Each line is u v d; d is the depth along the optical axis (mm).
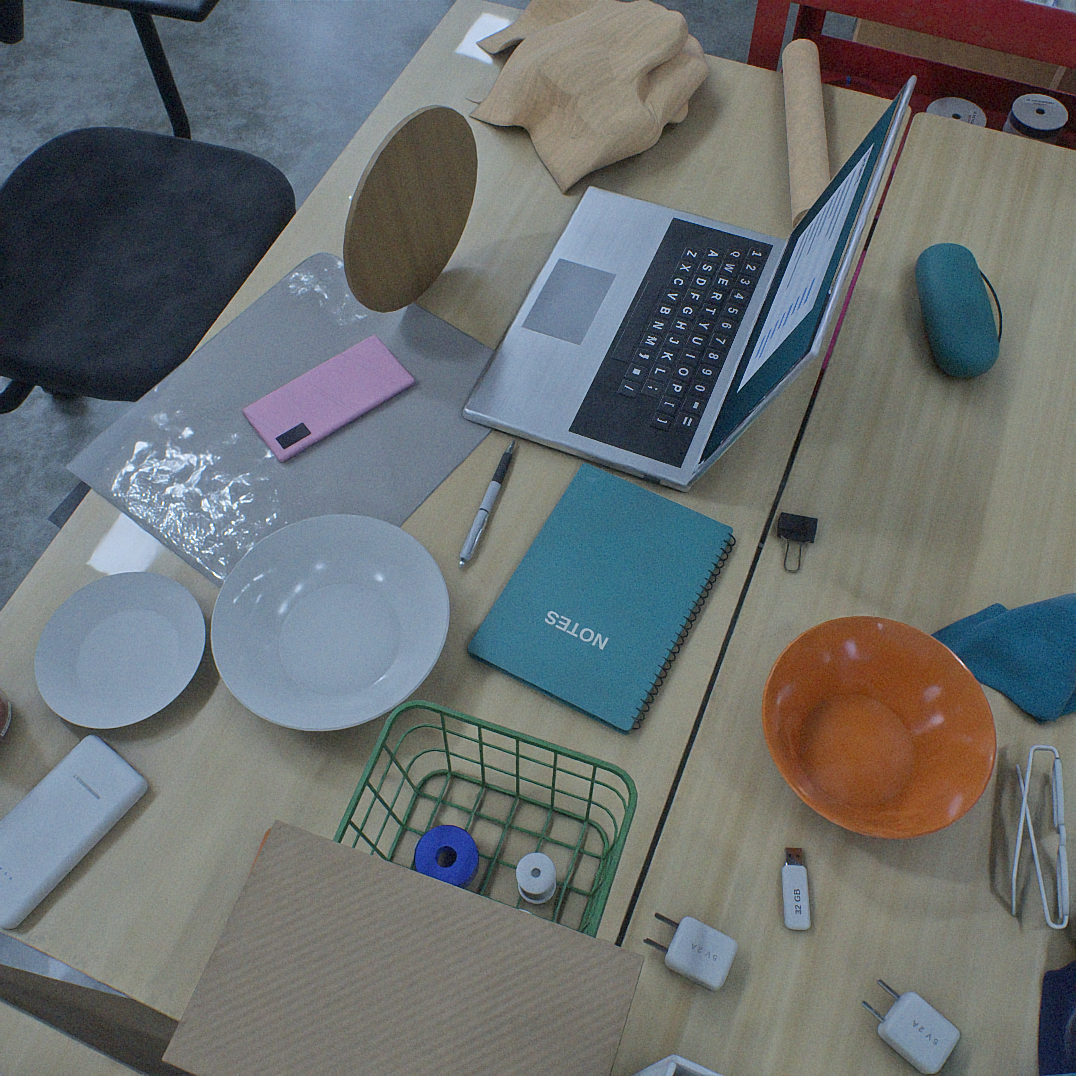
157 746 813
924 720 792
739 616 863
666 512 900
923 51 1923
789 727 789
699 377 967
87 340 1366
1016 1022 705
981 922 739
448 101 1196
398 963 615
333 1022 600
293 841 652
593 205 1085
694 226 1067
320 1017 601
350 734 816
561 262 1044
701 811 782
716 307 1010
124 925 746
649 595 860
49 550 903
